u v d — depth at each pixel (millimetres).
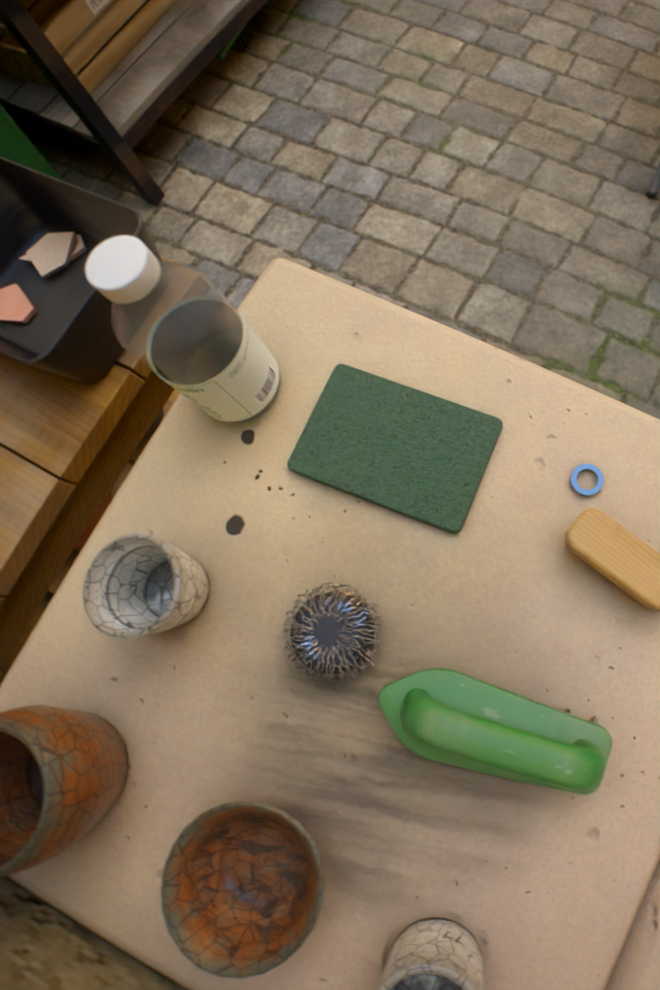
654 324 1423
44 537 490
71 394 477
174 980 364
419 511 453
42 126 1317
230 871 374
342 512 459
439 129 1566
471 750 339
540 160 1549
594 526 429
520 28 1701
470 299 1419
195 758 403
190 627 429
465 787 407
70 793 323
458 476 461
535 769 337
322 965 369
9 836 348
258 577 442
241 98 1580
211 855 369
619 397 1364
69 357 425
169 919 333
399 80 1617
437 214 1484
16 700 407
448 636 436
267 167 1513
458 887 387
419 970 316
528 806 405
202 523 451
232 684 419
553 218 1493
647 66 1670
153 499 455
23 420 469
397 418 473
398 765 409
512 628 440
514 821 402
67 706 408
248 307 506
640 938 389
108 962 360
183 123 1550
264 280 514
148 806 392
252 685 420
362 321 505
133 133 1303
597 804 407
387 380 481
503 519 463
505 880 390
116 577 398
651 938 385
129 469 1045
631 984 376
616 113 1611
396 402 476
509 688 428
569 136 1581
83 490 514
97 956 360
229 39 1426
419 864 391
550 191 1519
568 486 472
